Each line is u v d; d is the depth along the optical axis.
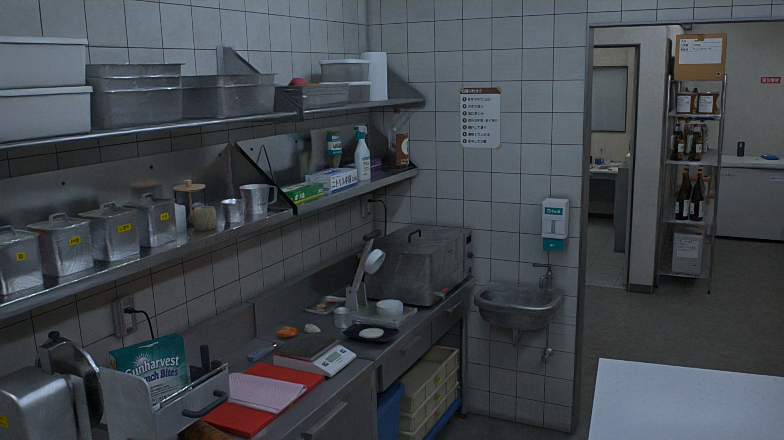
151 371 1.858
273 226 2.809
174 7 2.207
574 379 3.295
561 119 3.070
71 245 1.653
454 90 3.275
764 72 7.169
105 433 1.811
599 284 5.725
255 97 2.177
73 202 1.905
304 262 3.045
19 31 1.713
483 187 3.311
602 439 1.730
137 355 1.823
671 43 5.565
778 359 4.129
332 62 2.796
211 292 2.484
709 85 7.447
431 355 3.507
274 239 2.822
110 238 1.758
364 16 3.378
